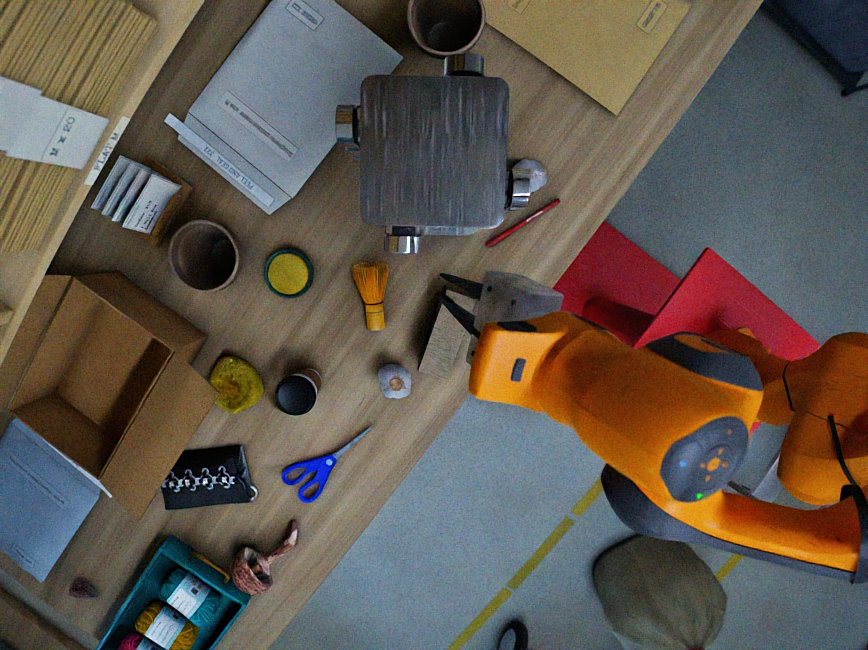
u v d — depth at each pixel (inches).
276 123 31.64
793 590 77.10
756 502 16.69
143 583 38.27
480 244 33.55
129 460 30.99
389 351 34.90
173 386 30.10
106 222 33.69
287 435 36.07
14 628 41.81
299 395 31.23
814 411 25.66
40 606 43.89
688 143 65.64
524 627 74.37
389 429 35.86
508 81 31.76
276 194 32.76
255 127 31.77
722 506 16.37
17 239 15.54
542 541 75.82
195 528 37.52
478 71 20.40
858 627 78.67
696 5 30.61
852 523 14.28
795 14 59.01
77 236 33.88
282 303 34.45
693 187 66.61
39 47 11.62
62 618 44.47
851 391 24.24
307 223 33.51
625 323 54.07
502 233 33.06
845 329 69.48
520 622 75.71
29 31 11.02
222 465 35.86
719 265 37.85
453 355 31.81
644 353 14.67
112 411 35.79
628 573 68.53
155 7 15.48
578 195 32.90
